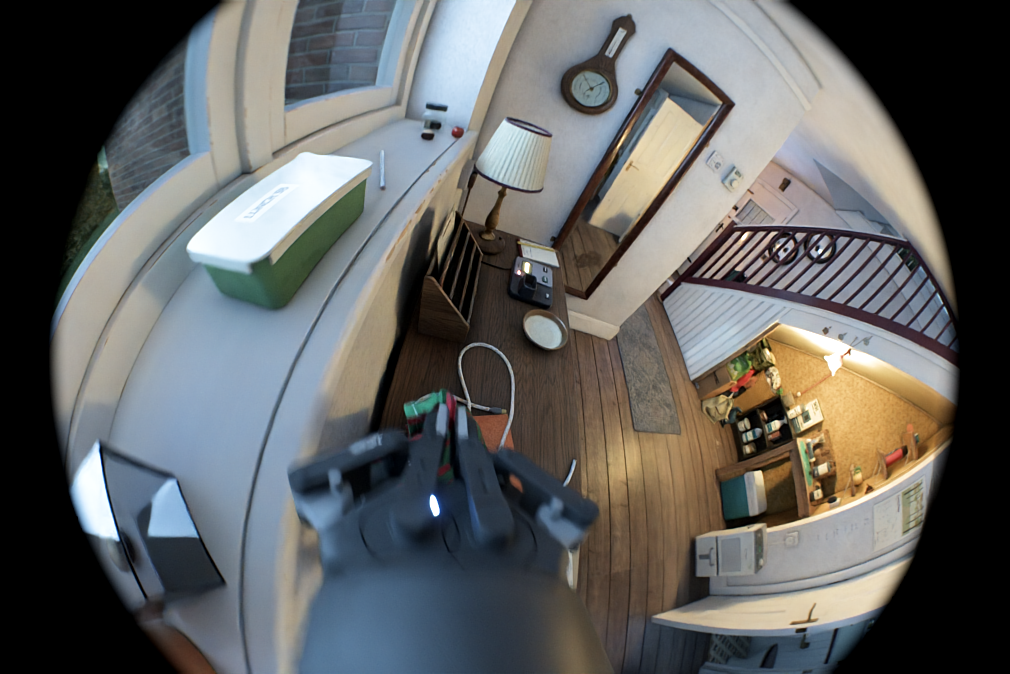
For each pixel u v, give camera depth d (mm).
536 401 575
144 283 74
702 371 2076
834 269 1168
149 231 67
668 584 1105
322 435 220
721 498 1594
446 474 266
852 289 974
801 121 531
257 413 122
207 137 84
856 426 847
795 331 1274
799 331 1212
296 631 106
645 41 435
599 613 943
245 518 89
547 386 606
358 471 91
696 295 2275
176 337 108
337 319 176
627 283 1561
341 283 194
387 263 229
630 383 1859
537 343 624
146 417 70
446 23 288
